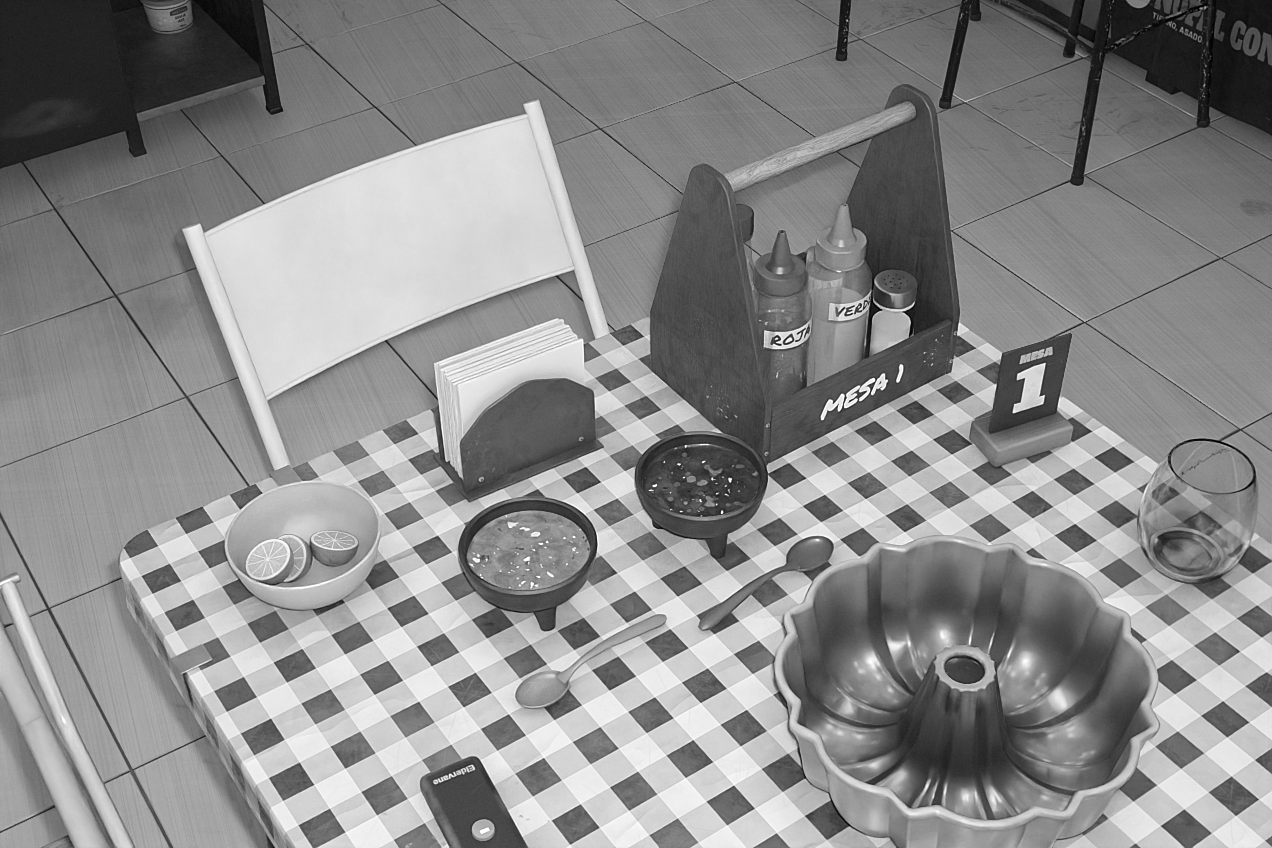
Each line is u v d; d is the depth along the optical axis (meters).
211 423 2.633
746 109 3.376
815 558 1.345
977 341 1.566
